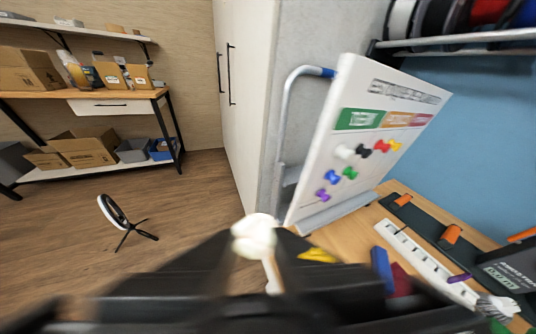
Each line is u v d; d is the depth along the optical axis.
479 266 0.254
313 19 0.310
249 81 0.487
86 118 1.223
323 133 0.146
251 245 0.090
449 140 0.383
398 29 0.325
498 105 0.298
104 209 0.611
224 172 1.591
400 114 0.194
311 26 0.318
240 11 0.461
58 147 0.990
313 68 0.367
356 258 0.264
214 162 1.732
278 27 0.296
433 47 0.378
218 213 1.132
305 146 0.588
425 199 0.446
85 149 1.084
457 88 0.352
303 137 0.549
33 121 1.072
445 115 0.382
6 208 0.890
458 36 0.239
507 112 0.289
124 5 0.942
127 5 0.948
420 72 0.415
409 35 0.312
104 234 0.863
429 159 0.431
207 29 1.228
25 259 0.683
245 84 0.539
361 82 0.123
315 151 0.162
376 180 0.364
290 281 0.053
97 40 0.984
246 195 0.904
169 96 1.401
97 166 1.198
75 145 1.032
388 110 0.173
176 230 0.964
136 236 0.887
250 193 0.773
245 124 0.635
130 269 0.735
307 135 0.552
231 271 0.081
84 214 0.952
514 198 0.295
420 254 0.261
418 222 0.346
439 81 0.381
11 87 0.658
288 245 0.084
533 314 0.197
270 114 0.423
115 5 0.924
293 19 0.294
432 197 0.436
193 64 1.346
